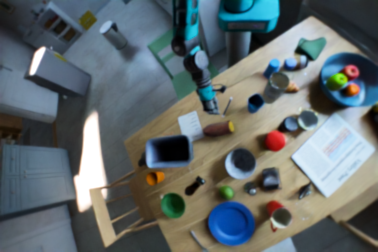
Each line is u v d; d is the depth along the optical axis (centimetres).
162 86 173.4
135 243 137.3
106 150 180.0
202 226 57.8
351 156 44.4
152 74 183.8
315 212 45.0
